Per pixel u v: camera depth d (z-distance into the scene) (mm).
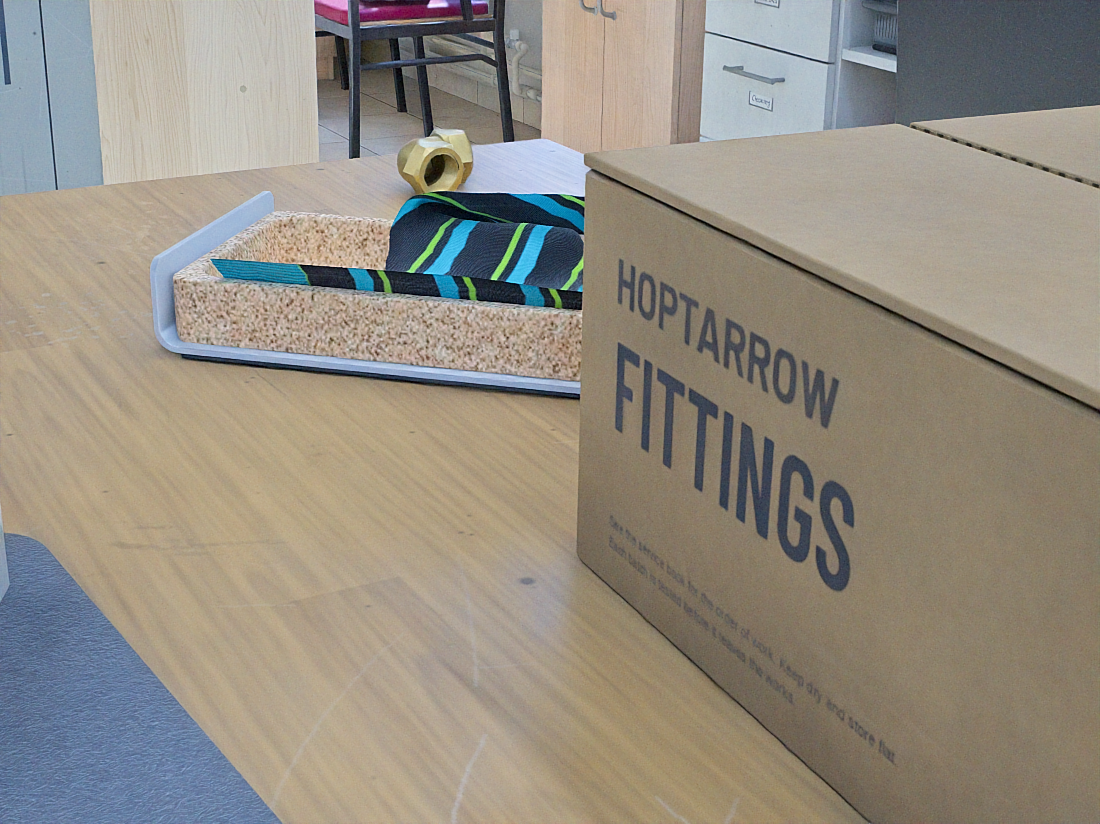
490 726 385
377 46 5763
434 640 422
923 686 326
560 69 3991
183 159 3467
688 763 372
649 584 427
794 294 347
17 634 414
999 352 292
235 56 3445
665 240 393
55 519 483
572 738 381
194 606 436
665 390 404
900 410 320
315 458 528
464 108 5112
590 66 3866
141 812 346
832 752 360
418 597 443
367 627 427
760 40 3032
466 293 584
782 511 363
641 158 419
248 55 3458
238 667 408
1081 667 284
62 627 418
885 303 319
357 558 464
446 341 587
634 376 417
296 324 599
